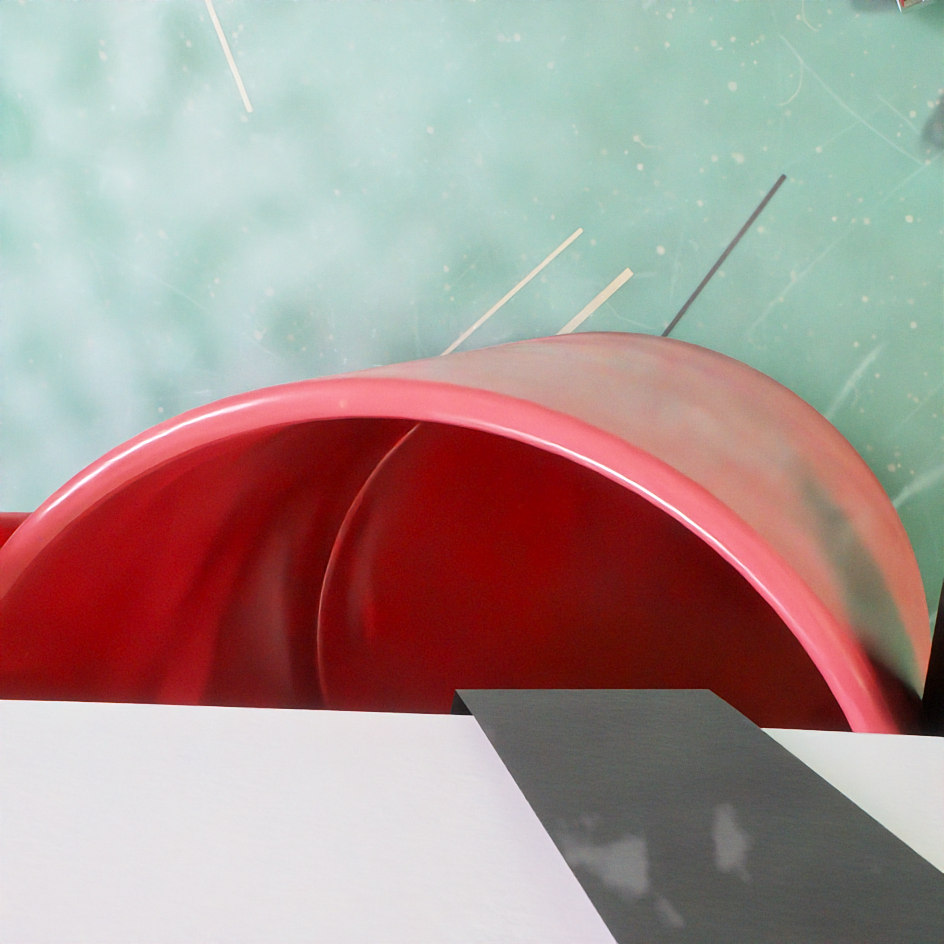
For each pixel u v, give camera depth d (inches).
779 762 2.61
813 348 8.06
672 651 8.39
